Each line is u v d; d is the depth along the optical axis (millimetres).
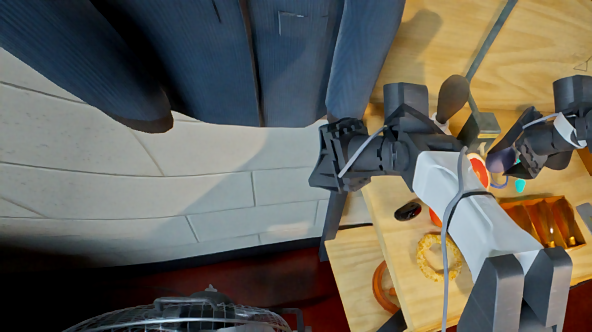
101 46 466
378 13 512
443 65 854
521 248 324
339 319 1527
